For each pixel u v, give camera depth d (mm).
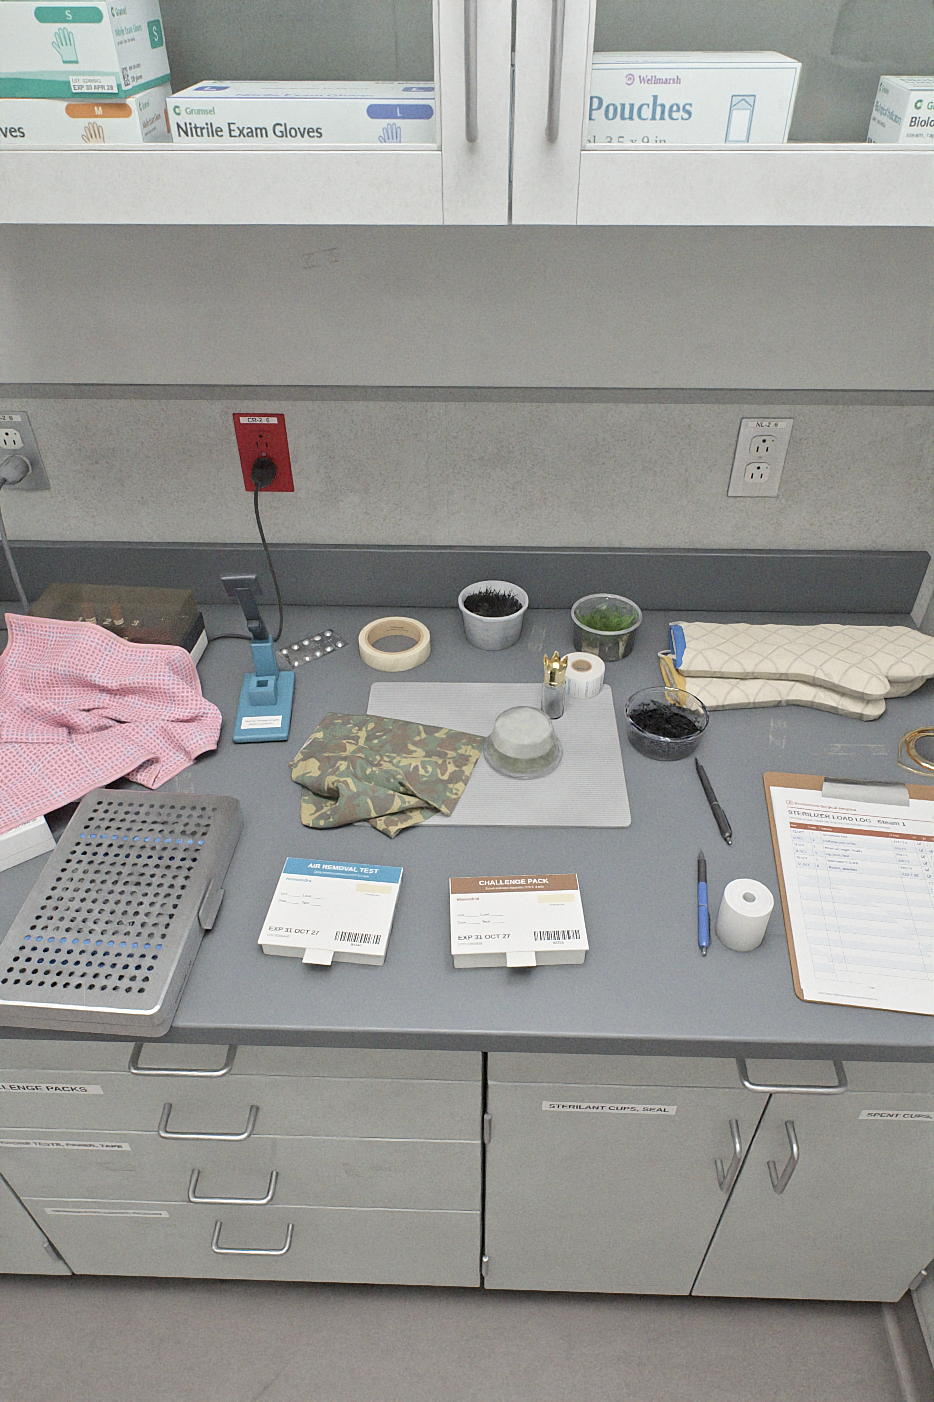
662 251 1112
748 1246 1289
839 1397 1402
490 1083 1027
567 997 907
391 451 1284
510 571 1380
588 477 1300
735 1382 1417
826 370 1196
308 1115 1085
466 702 1244
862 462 1274
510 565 1373
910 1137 1076
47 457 1305
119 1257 1385
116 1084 1052
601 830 1074
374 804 1068
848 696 1213
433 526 1355
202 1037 897
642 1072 1001
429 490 1320
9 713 1130
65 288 1160
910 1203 1187
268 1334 1468
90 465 1311
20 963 892
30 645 1234
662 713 1215
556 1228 1270
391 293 1152
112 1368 1434
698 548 1363
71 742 1155
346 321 1175
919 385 1205
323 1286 1519
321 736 1185
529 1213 1241
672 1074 1002
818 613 1409
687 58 819
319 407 1247
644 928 969
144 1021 857
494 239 1109
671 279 1132
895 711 1234
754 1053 886
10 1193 1252
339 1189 1211
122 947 905
